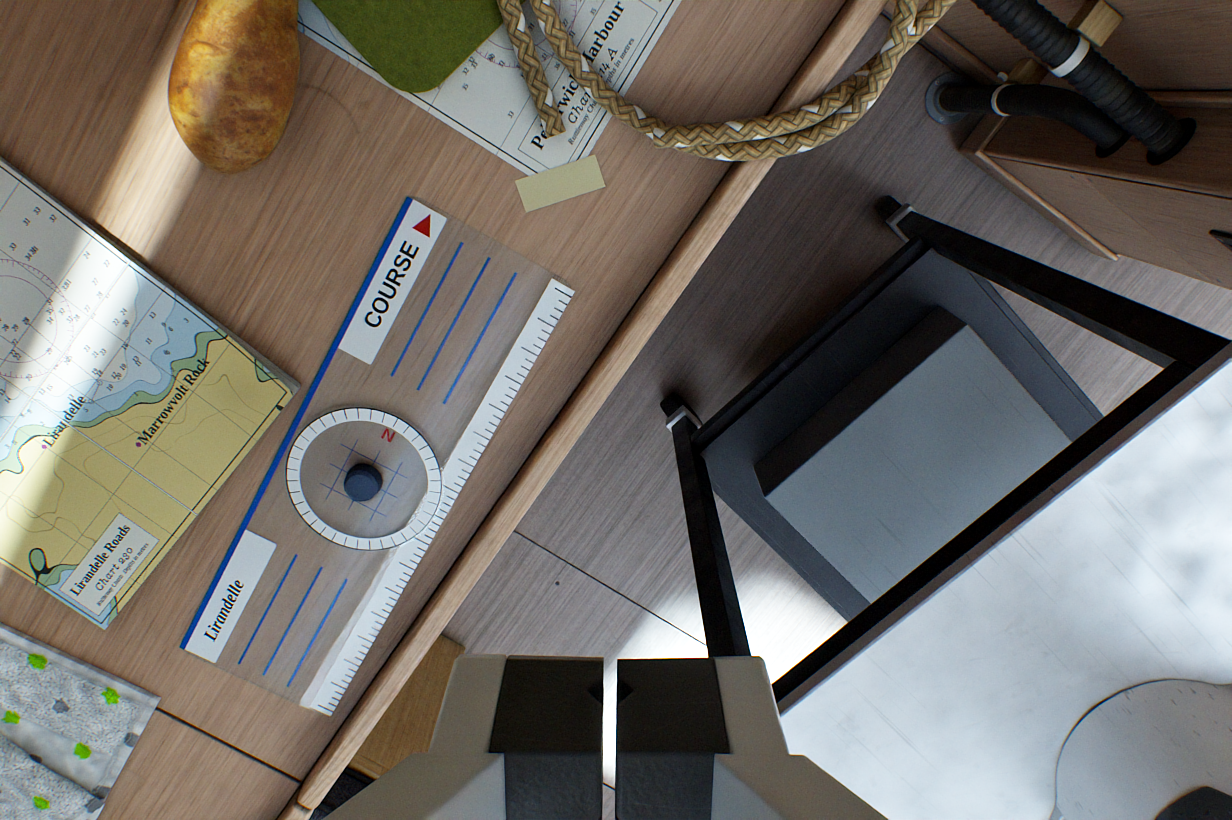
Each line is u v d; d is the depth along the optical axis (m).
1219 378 0.601
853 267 1.388
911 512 1.161
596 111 0.513
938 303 1.183
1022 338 1.198
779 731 0.083
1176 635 0.659
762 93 0.512
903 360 1.142
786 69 0.508
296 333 0.550
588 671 0.092
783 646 1.585
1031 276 0.878
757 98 0.513
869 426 1.125
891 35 0.481
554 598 1.551
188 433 0.561
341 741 0.614
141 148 0.516
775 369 1.224
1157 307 1.413
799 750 0.684
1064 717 0.678
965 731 0.681
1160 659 0.665
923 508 1.159
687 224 0.533
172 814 0.654
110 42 0.499
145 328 0.541
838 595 1.309
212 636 0.608
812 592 1.554
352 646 0.611
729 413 1.242
